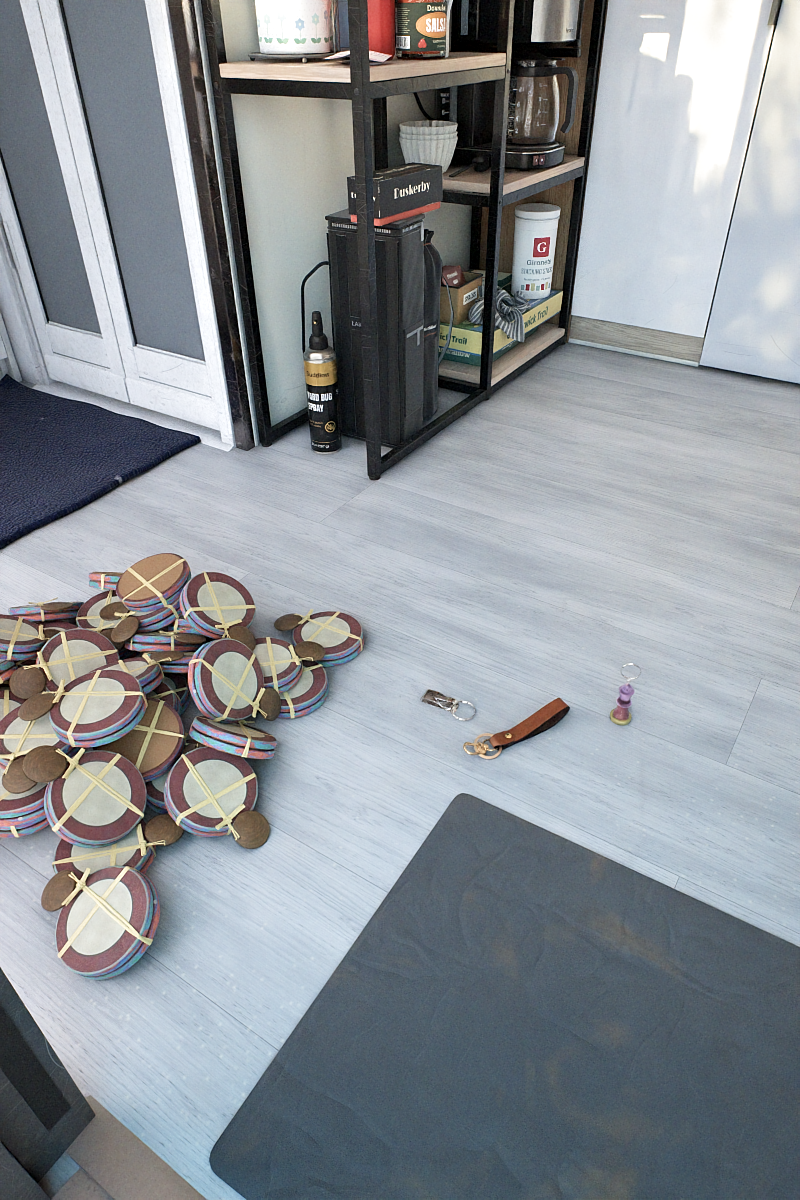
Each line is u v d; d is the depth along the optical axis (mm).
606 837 870
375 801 913
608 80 1754
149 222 1478
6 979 511
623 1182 612
